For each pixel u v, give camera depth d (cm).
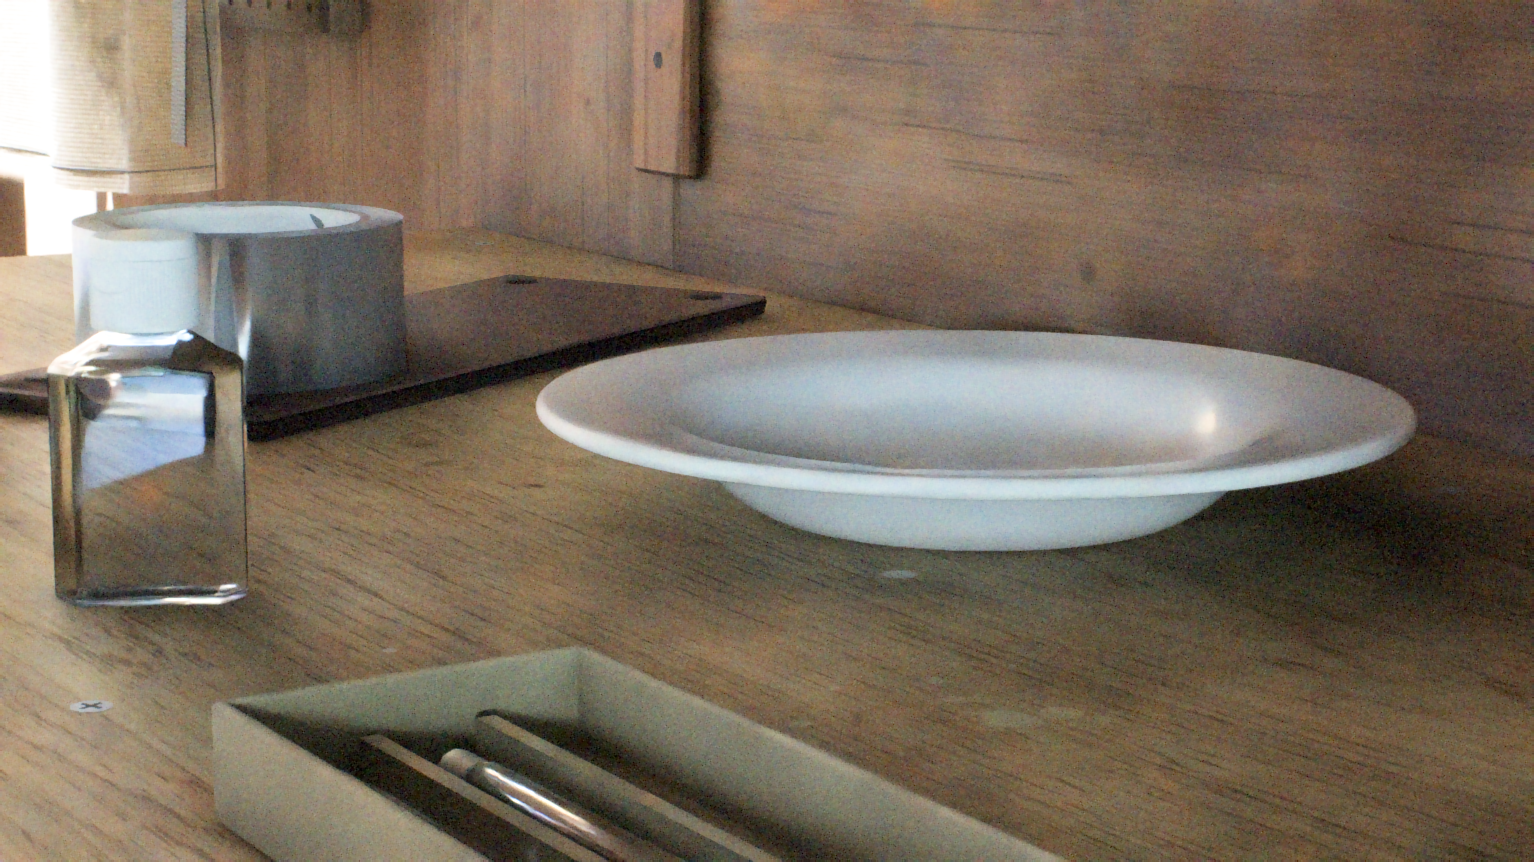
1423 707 59.6
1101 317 102.2
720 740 51.1
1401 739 57.3
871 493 67.1
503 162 138.2
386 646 63.8
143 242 65.7
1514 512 78.1
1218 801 53.4
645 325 104.5
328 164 154.7
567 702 55.2
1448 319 88.4
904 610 67.2
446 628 65.3
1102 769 55.3
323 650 63.4
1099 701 59.8
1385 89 89.7
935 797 53.5
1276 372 82.5
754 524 76.0
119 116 158.9
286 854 49.2
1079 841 51.1
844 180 114.6
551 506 78.1
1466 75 86.9
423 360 96.6
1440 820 52.4
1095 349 86.6
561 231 134.1
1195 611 67.3
